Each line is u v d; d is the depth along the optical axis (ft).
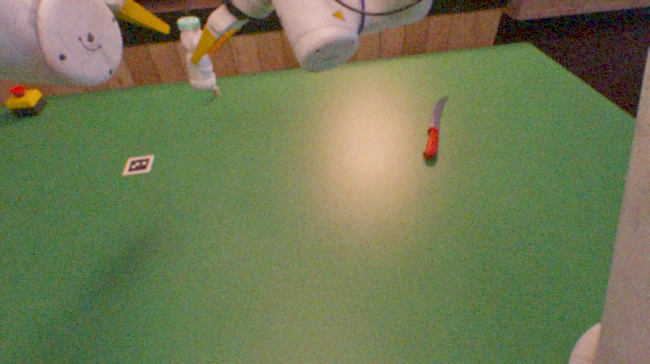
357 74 4.073
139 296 2.149
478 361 1.817
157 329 1.997
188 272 2.258
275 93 3.830
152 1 4.186
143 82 4.533
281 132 3.311
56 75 1.135
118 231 2.521
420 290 2.112
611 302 0.646
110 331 1.999
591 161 2.875
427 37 4.766
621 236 0.595
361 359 1.844
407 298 2.079
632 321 0.577
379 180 2.802
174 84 4.055
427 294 2.092
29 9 1.010
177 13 3.949
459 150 3.033
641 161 0.514
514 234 2.381
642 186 0.514
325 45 1.632
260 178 2.867
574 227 2.406
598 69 8.722
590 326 1.925
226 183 2.839
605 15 10.931
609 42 9.789
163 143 3.253
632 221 0.549
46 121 3.589
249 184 2.821
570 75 3.886
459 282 2.141
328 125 3.366
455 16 4.634
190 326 2.003
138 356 1.895
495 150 3.016
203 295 2.139
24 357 1.912
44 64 1.095
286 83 3.980
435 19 4.615
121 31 4.041
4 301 2.156
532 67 4.047
